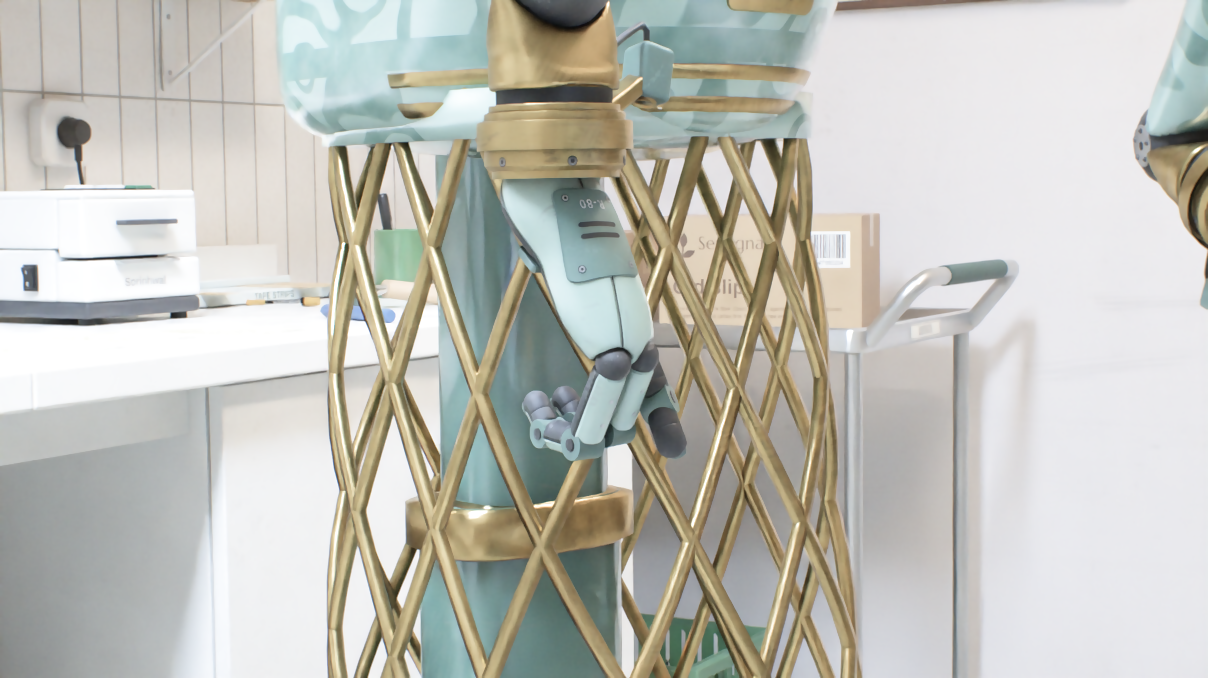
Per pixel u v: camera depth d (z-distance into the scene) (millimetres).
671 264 970
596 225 785
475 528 1081
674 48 945
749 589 3274
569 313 777
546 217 781
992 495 3044
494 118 781
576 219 781
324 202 2905
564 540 1107
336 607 1101
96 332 1978
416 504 1117
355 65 1026
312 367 1877
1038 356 2990
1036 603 3021
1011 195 2993
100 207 2074
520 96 776
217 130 2691
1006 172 2994
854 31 3104
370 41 1012
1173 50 1031
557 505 953
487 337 1087
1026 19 2960
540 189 783
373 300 1056
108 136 2506
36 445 1645
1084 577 2979
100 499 1878
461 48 977
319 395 1919
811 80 3148
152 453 1839
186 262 2183
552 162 770
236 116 2725
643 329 787
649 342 793
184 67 2628
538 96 773
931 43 3040
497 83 782
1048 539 3003
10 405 1540
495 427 974
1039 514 3008
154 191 2145
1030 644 3031
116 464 1864
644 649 952
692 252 2775
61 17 2429
